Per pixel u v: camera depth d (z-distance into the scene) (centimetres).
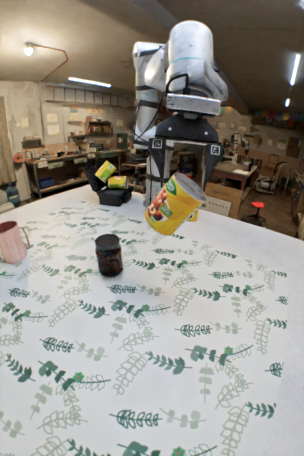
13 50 126.1
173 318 37.0
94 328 33.5
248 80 253.9
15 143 277.4
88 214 83.9
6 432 11.7
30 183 330.5
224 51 168.2
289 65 154.2
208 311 38.6
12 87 223.3
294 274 48.8
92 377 24.2
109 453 13.3
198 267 53.0
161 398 21.8
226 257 57.6
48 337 29.7
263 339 30.7
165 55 28.1
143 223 77.5
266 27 96.2
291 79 193.7
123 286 45.2
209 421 17.9
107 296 41.8
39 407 17.3
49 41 132.2
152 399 21.6
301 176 321.0
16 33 96.4
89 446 13.7
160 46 50.4
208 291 44.3
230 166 320.4
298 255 58.3
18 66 172.4
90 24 115.9
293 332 30.9
